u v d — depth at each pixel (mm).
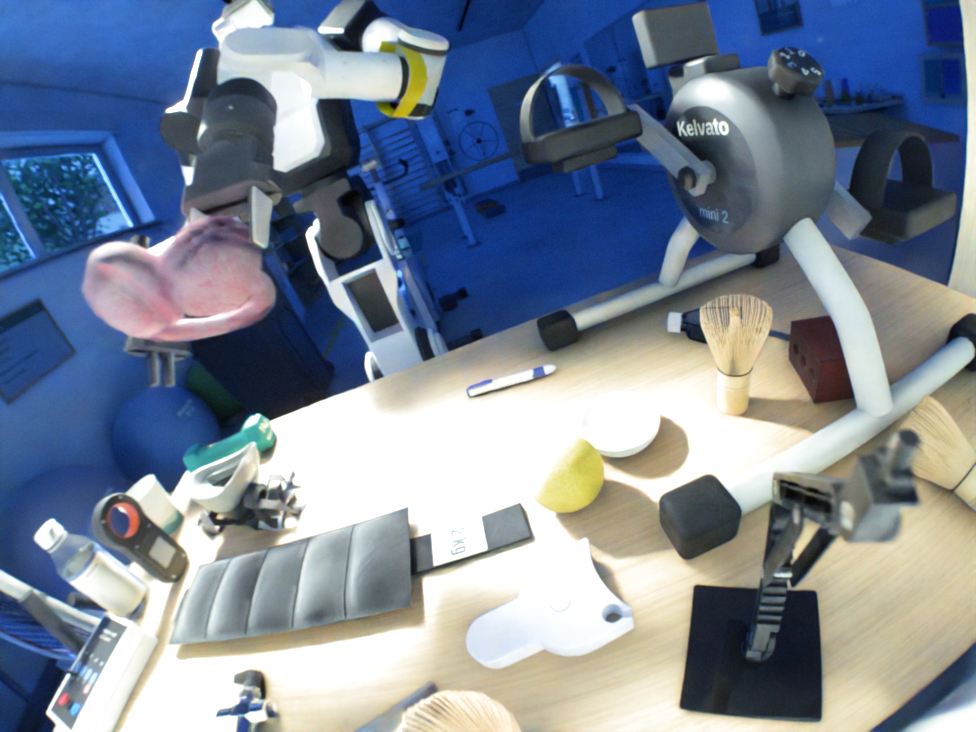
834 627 154
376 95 471
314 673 252
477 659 219
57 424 1545
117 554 1058
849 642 142
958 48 853
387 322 893
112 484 1219
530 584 253
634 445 316
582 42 4714
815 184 221
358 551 325
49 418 1505
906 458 54
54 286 1732
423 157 7390
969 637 96
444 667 234
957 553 135
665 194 3578
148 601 366
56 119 1793
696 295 521
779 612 149
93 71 1977
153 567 358
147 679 266
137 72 2409
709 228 326
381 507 399
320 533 375
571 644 206
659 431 349
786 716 128
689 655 183
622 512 294
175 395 1857
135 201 2752
